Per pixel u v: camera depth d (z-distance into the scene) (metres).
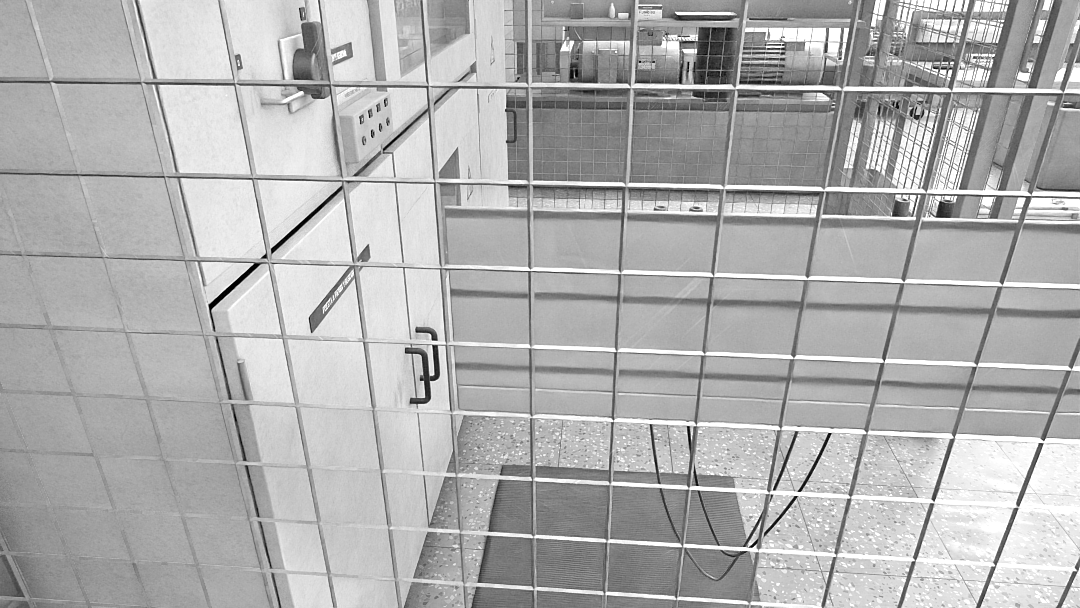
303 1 0.858
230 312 0.684
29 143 0.616
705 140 3.867
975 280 0.401
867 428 0.430
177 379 0.716
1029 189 0.360
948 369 0.427
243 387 0.714
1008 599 1.512
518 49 4.455
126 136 0.606
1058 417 0.435
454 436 0.460
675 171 3.957
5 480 0.800
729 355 0.416
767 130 3.815
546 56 6.112
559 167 4.003
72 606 0.888
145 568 0.845
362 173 1.085
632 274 0.398
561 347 0.424
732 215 0.396
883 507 1.759
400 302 1.272
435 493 1.614
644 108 3.848
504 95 2.486
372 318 1.117
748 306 0.420
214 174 0.394
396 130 1.272
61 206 0.641
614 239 0.408
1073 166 3.936
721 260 0.409
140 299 0.678
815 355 0.431
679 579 0.499
